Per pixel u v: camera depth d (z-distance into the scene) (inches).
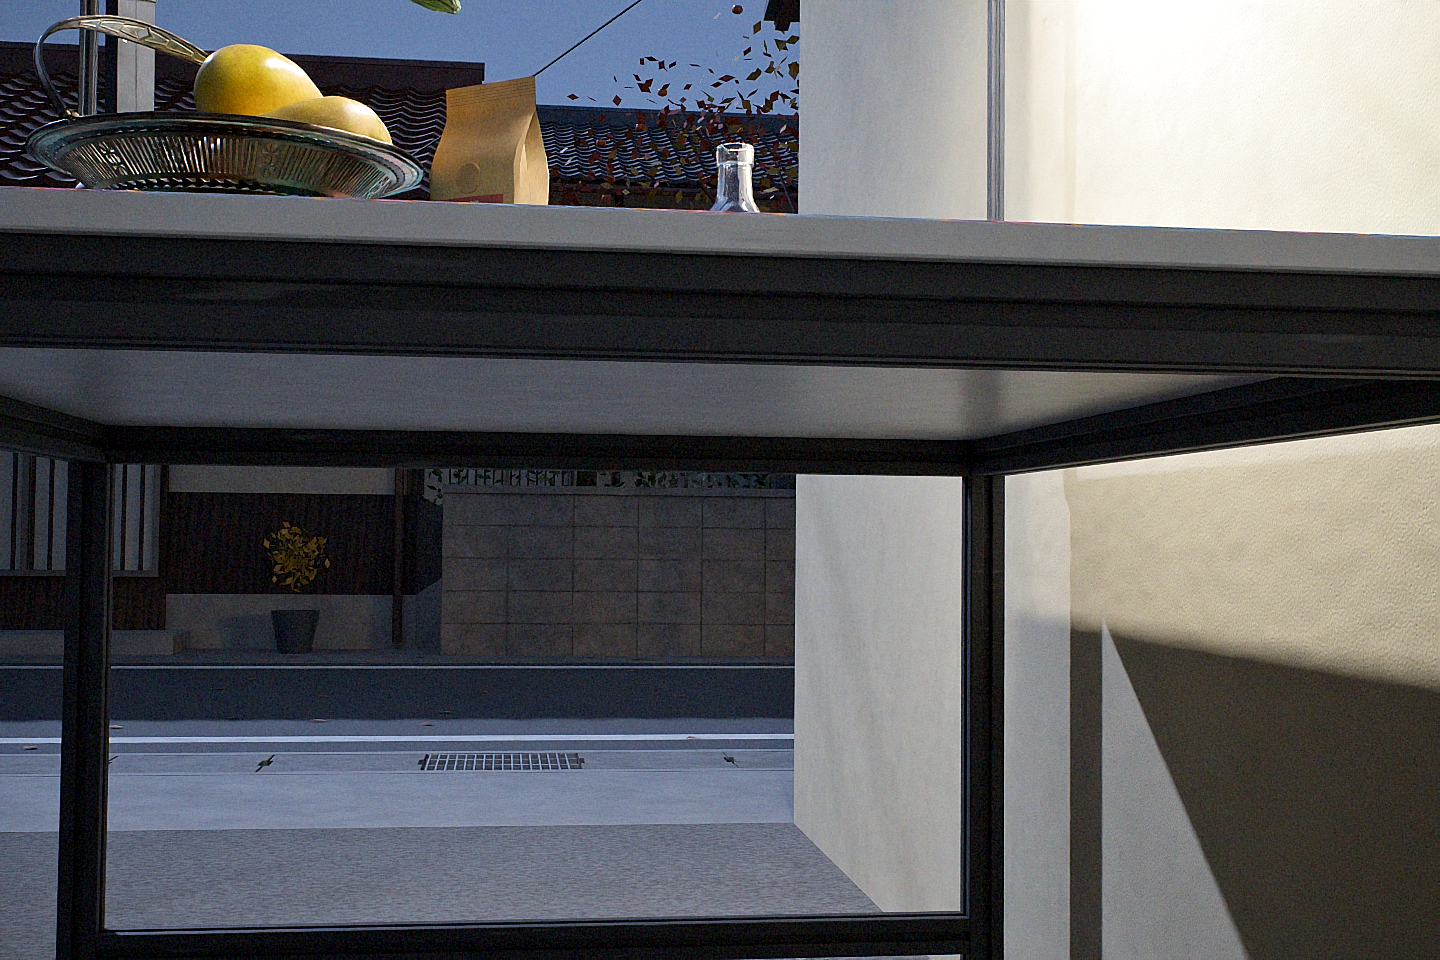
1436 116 52.88
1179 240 32.07
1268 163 64.54
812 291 31.51
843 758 142.94
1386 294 32.99
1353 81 58.12
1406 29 54.73
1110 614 80.61
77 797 82.46
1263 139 65.00
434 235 30.25
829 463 87.54
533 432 85.42
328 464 84.25
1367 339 32.90
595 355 32.14
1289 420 52.62
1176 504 72.89
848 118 144.87
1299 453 61.67
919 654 117.42
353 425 81.32
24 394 64.84
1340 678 58.40
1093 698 82.76
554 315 30.87
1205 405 58.96
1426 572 53.06
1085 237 31.83
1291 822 61.86
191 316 30.03
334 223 30.03
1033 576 92.41
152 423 81.30
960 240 31.51
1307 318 33.21
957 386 57.65
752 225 31.01
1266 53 64.85
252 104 44.75
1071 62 87.41
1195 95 71.52
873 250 31.29
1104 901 80.84
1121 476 79.44
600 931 85.05
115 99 60.41
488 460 85.28
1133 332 32.29
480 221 30.37
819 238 31.17
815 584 156.96
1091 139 84.23
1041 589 91.01
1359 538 57.25
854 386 58.03
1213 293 32.53
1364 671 56.78
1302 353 32.71
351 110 43.42
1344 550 58.26
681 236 30.83
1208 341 32.48
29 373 56.21
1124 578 78.86
